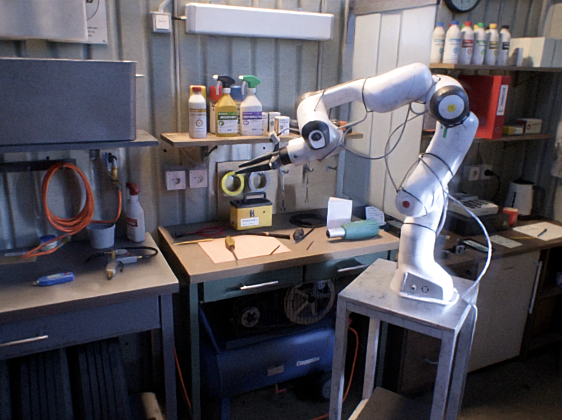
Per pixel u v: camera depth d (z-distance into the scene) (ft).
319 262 6.258
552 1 8.873
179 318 7.551
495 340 8.360
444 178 4.742
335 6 7.204
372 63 7.767
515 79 9.233
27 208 6.143
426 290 5.097
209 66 6.640
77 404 5.359
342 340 5.305
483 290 7.821
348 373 8.394
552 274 9.298
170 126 6.640
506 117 9.452
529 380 8.344
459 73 8.626
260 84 7.037
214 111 6.541
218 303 7.083
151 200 6.828
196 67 6.567
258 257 5.962
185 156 6.853
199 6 6.059
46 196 5.952
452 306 4.997
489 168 9.408
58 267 5.669
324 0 7.118
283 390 7.552
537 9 8.999
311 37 6.843
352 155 8.154
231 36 6.664
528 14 8.980
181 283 5.999
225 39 6.656
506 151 9.748
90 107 5.193
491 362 8.496
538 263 8.117
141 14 6.089
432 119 8.642
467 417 7.414
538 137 8.834
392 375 7.524
